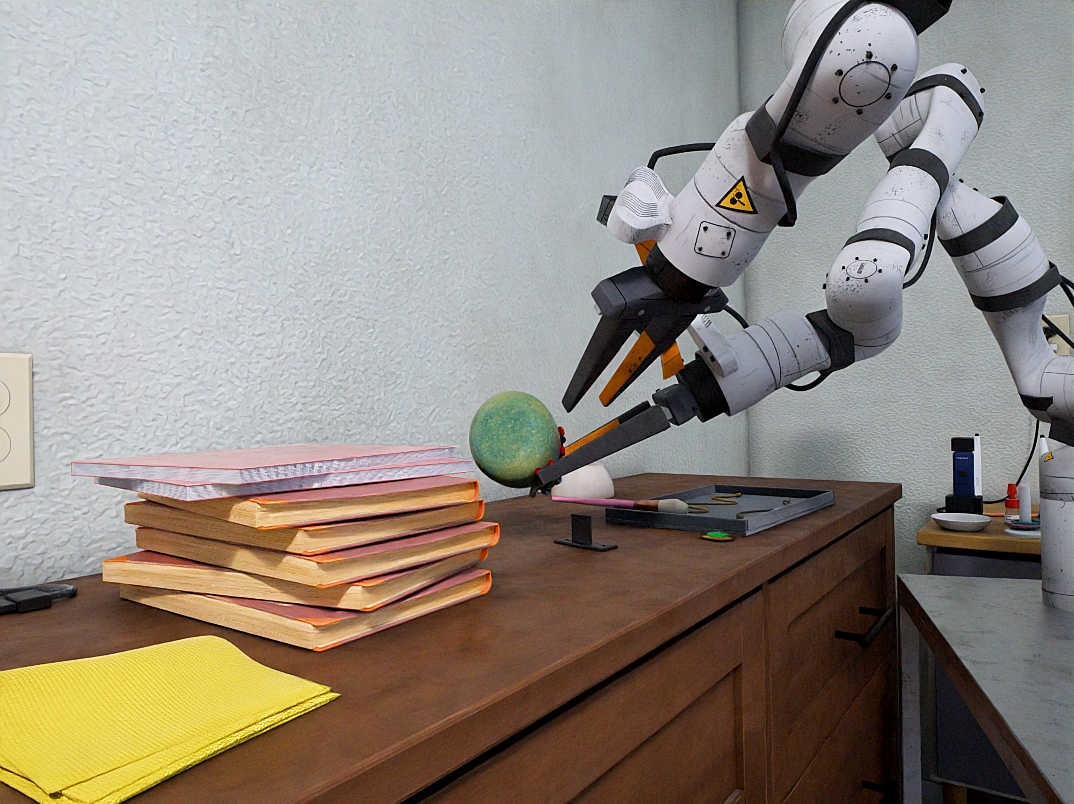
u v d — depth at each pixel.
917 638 1.127
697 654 0.587
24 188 0.625
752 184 0.491
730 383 0.712
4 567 0.608
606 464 1.395
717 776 0.634
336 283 0.892
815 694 0.873
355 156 0.920
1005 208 0.877
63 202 0.650
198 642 0.399
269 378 0.815
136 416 0.698
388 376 0.957
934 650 0.899
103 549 0.671
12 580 0.612
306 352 0.855
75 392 0.655
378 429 0.941
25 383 0.619
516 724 0.378
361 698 0.365
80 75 0.663
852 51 0.410
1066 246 1.582
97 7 0.676
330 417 0.881
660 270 0.564
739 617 0.661
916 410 1.758
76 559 0.652
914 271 1.760
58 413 0.643
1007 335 0.946
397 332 0.971
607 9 1.437
